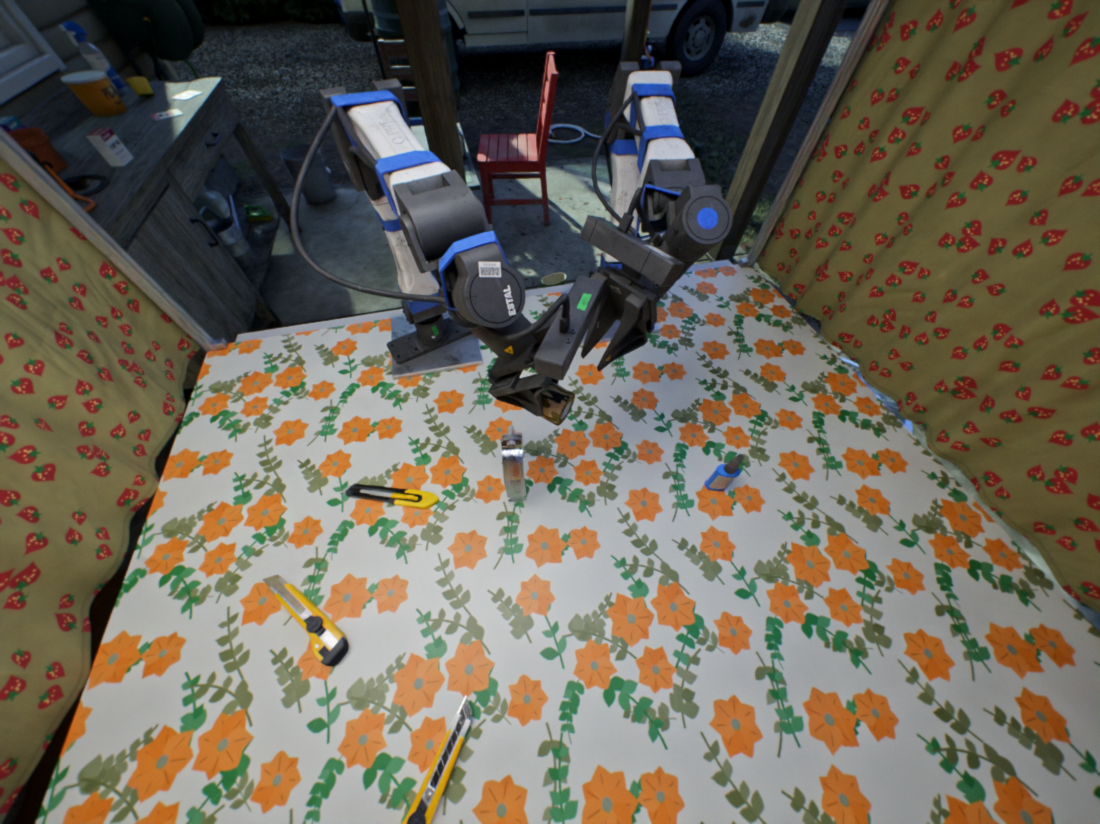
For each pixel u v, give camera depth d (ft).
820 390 2.610
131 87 6.418
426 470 2.222
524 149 8.451
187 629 1.742
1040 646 1.745
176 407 2.388
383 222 1.875
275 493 2.128
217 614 1.778
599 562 1.935
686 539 2.008
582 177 10.836
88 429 1.909
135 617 1.767
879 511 2.111
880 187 2.336
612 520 2.062
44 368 1.730
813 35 5.417
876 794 1.455
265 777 1.460
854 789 1.462
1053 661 1.712
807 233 2.955
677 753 1.516
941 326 2.176
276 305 7.474
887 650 1.729
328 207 9.686
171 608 1.790
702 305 3.116
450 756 1.472
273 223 7.939
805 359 2.778
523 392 1.560
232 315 5.711
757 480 2.211
